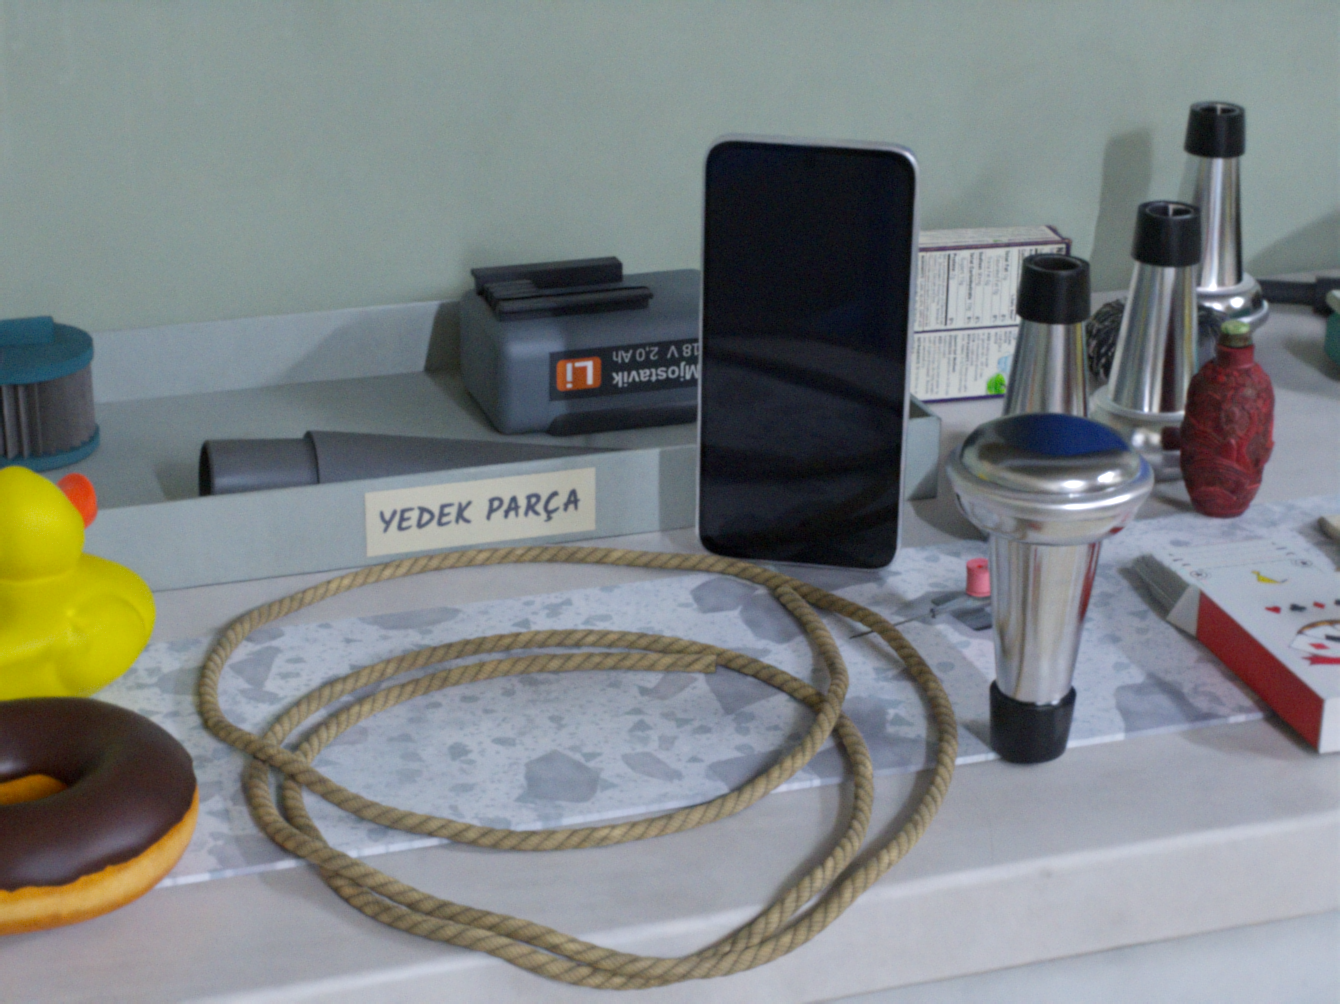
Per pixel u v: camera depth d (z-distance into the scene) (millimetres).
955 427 1154
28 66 1129
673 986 788
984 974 850
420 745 873
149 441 1118
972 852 820
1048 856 819
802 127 1253
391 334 1191
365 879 782
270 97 1167
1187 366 1088
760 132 1247
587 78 1210
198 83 1154
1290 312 1304
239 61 1157
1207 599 943
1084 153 1307
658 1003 788
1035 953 827
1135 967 869
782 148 947
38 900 748
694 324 1129
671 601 978
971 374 1177
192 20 1144
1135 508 829
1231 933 877
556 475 1021
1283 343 1261
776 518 1002
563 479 1023
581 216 1234
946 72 1267
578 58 1205
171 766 788
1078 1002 867
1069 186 1311
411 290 1221
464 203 1214
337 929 775
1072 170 1308
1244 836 837
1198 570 968
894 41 1252
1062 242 1164
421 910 776
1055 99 1291
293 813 818
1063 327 997
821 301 966
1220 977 882
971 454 831
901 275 957
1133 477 825
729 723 890
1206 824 838
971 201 1297
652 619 964
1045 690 857
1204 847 833
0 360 1072
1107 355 1180
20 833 749
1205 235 1236
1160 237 1069
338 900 790
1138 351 1087
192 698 902
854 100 1257
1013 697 861
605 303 1127
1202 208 1233
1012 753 867
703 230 965
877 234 953
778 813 841
